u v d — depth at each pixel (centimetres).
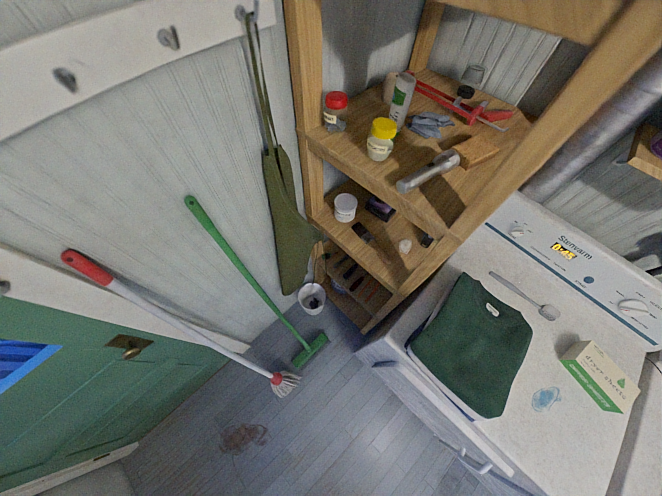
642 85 38.5
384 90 60.4
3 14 18.9
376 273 78.4
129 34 25.4
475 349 55.1
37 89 22.8
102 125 30.7
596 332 63.6
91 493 94.6
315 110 54.4
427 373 54.7
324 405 133.9
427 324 61.9
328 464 119.0
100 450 95.8
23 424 53.4
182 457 120.4
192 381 123.7
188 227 55.6
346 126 56.3
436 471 115.4
